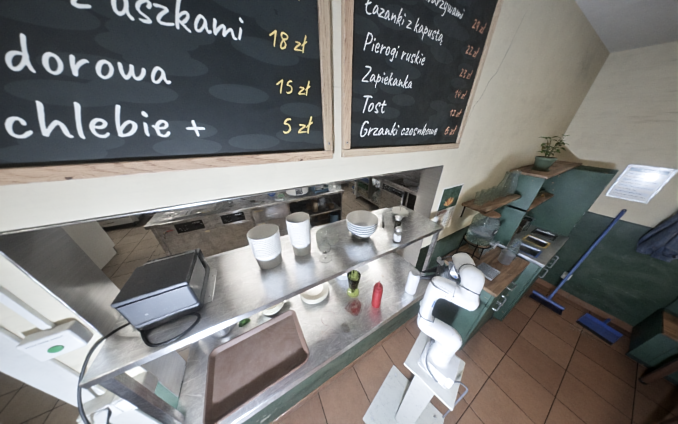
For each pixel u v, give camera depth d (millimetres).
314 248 812
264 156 461
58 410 1233
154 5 291
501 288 1211
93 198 352
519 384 1412
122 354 431
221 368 742
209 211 2183
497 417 1249
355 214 937
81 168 316
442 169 953
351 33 446
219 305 551
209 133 393
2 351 368
